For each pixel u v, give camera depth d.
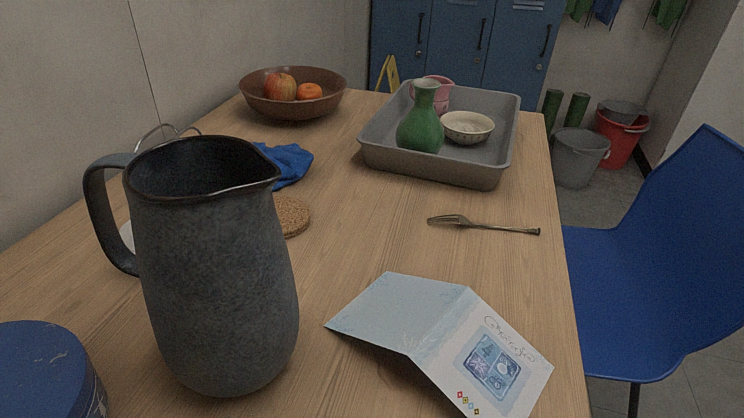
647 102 2.427
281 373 0.446
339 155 0.834
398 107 0.967
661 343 0.812
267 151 0.765
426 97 0.725
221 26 0.993
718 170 0.820
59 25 0.618
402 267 0.582
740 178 0.772
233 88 1.091
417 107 0.742
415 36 2.157
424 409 0.419
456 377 0.416
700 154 0.862
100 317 0.498
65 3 0.620
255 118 0.963
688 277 0.836
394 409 0.418
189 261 0.300
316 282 0.554
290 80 0.958
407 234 0.641
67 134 0.663
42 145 0.627
